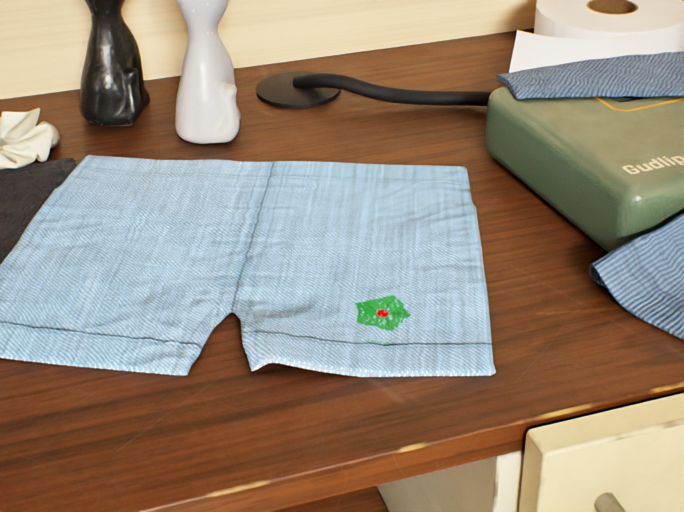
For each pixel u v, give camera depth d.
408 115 0.720
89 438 0.451
